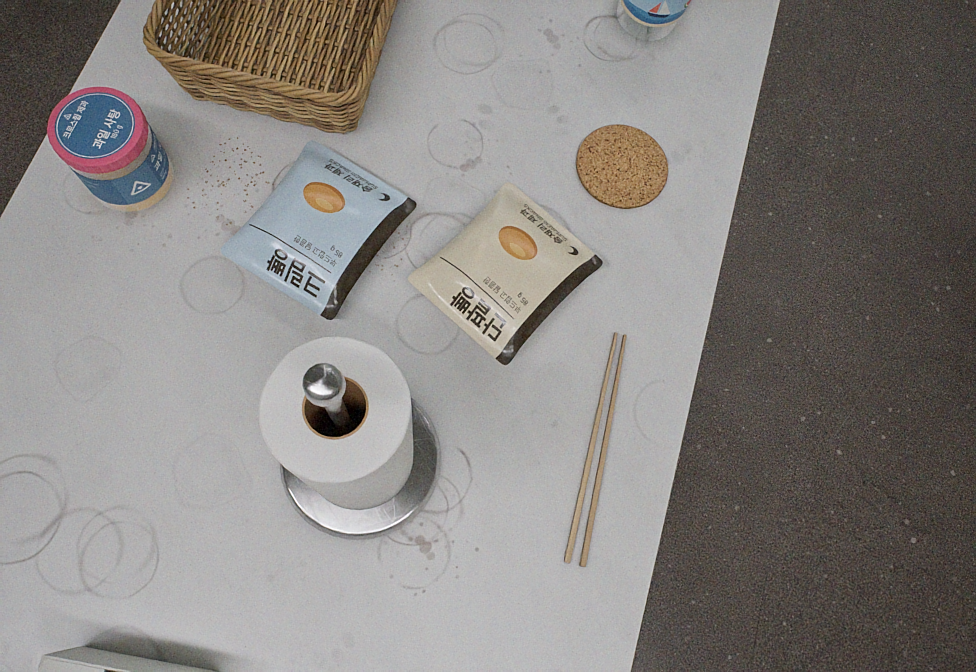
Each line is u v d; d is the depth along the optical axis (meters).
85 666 0.584
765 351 1.590
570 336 0.773
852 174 1.736
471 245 0.741
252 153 0.798
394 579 0.690
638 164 0.832
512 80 0.854
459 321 0.739
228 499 0.696
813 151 1.744
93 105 0.692
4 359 0.713
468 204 0.805
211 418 0.716
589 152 0.830
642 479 0.738
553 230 0.772
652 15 0.839
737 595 1.440
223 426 0.715
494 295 0.729
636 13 0.847
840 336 1.616
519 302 0.730
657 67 0.878
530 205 0.782
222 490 0.698
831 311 1.631
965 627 1.463
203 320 0.742
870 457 1.544
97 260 0.749
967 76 1.848
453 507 0.713
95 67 0.809
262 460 0.709
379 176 0.805
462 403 0.743
